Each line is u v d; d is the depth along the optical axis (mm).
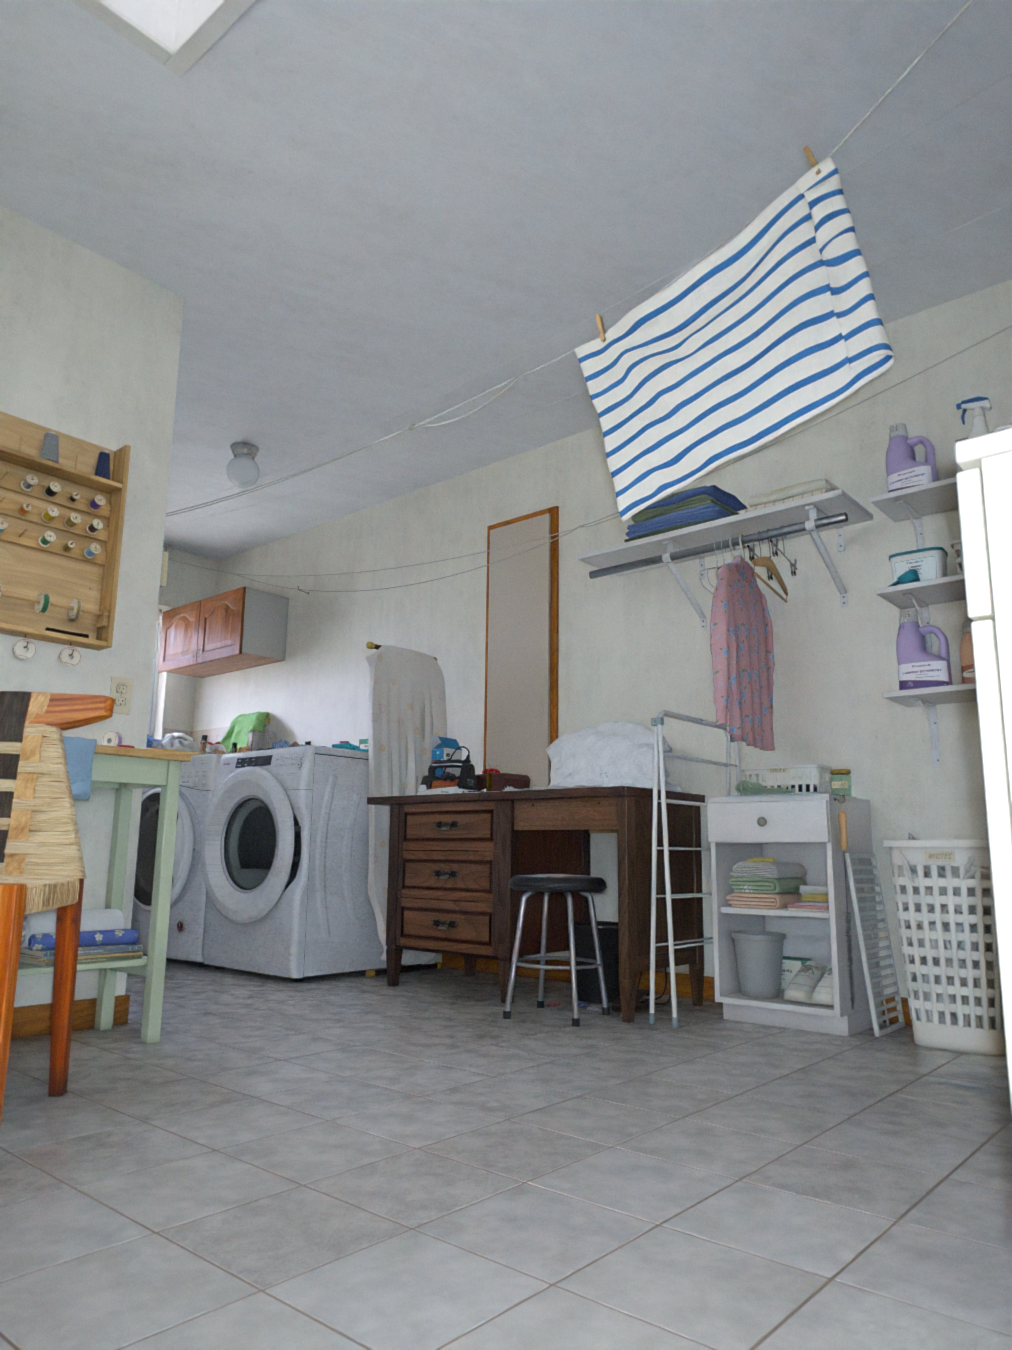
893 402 3249
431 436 4255
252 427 4188
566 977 3789
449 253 2953
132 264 3030
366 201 2722
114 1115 1817
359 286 3132
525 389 3812
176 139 2494
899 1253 1231
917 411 3188
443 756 4057
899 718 3076
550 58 2224
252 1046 2472
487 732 4251
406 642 4767
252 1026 2752
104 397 2943
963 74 2254
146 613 2971
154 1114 1829
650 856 3098
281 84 2310
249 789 3966
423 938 3531
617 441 1973
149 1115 1822
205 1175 1490
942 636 2906
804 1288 1128
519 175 2609
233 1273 1150
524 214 2768
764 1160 1600
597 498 4070
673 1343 996
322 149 2522
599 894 3757
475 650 4429
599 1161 1584
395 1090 2037
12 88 2333
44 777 2057
